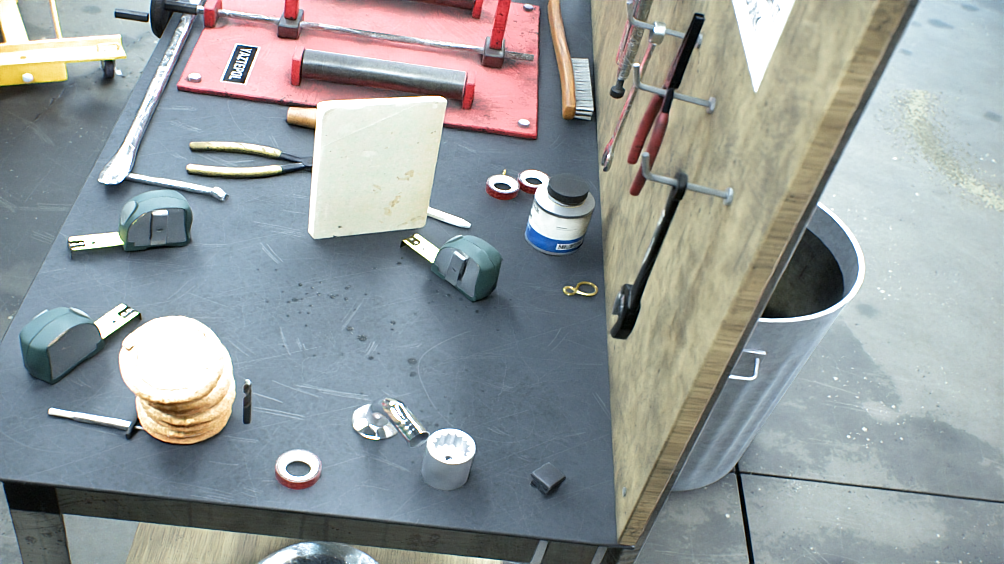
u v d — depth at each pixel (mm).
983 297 2936
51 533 1199
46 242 2560
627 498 1093
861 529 2298
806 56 773
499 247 1421
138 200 1285
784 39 828
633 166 1326
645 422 1069
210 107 1550
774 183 799
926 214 3181
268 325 1260
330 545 1816
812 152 747
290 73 1625
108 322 1212
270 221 1392
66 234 1320
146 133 1486
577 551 1192
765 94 853
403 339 1275
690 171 1048
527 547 1189
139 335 1027
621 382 1204
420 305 1321
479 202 1484
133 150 1435
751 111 883
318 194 1326
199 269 1310
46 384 1151
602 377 1278
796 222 793
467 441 1120
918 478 2427
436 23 1795
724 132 952
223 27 1690
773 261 821
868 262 2973
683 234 1037
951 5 4244
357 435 1163
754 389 2055
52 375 1141
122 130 1483
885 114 3563
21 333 1119
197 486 1086
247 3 1753
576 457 1185
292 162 1487
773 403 2192
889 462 2449
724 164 936
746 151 879
